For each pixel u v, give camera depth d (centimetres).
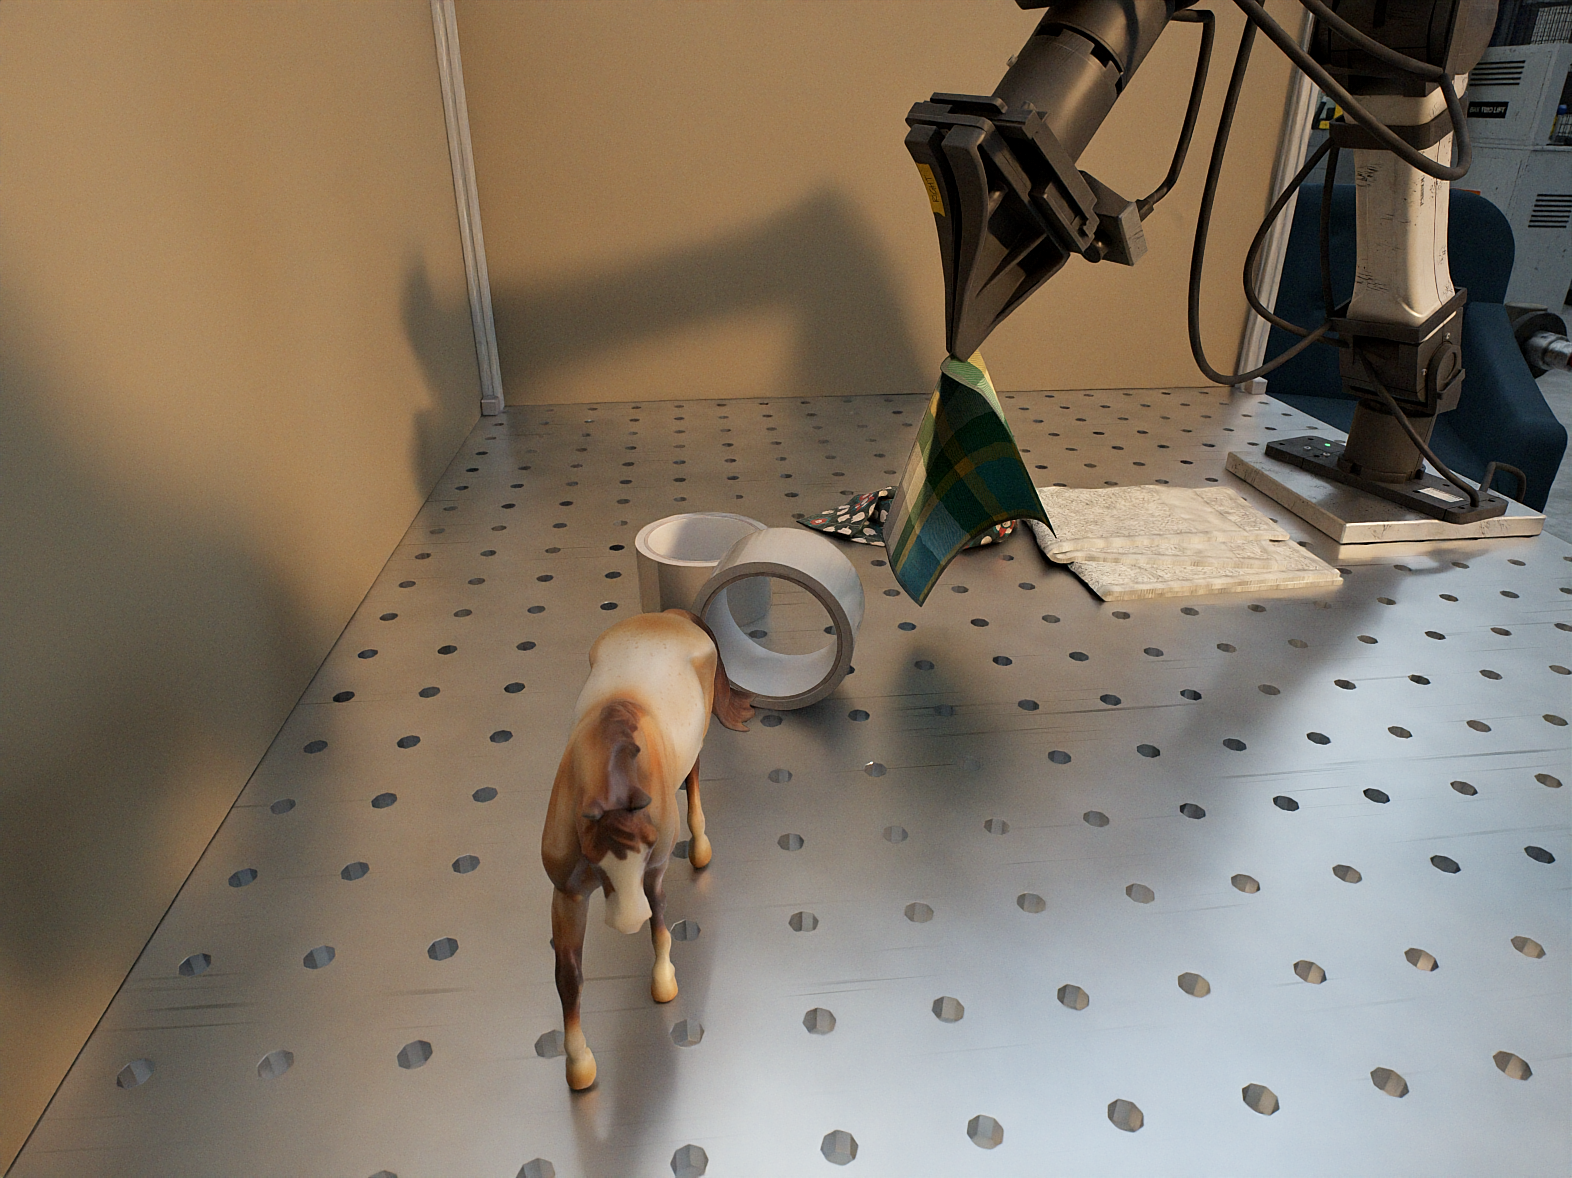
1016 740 52.4
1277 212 72.0
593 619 65.0
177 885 41.7
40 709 33.5
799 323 112.1
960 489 61.0
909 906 41.6
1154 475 91.1
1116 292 114.3
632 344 111.1
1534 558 74.1
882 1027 35.9
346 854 44.2
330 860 43.8
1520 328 223.8
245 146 51.6
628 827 25.0
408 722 53.9
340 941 39.5
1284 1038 35.2
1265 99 106.2
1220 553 71.9
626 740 26.4
